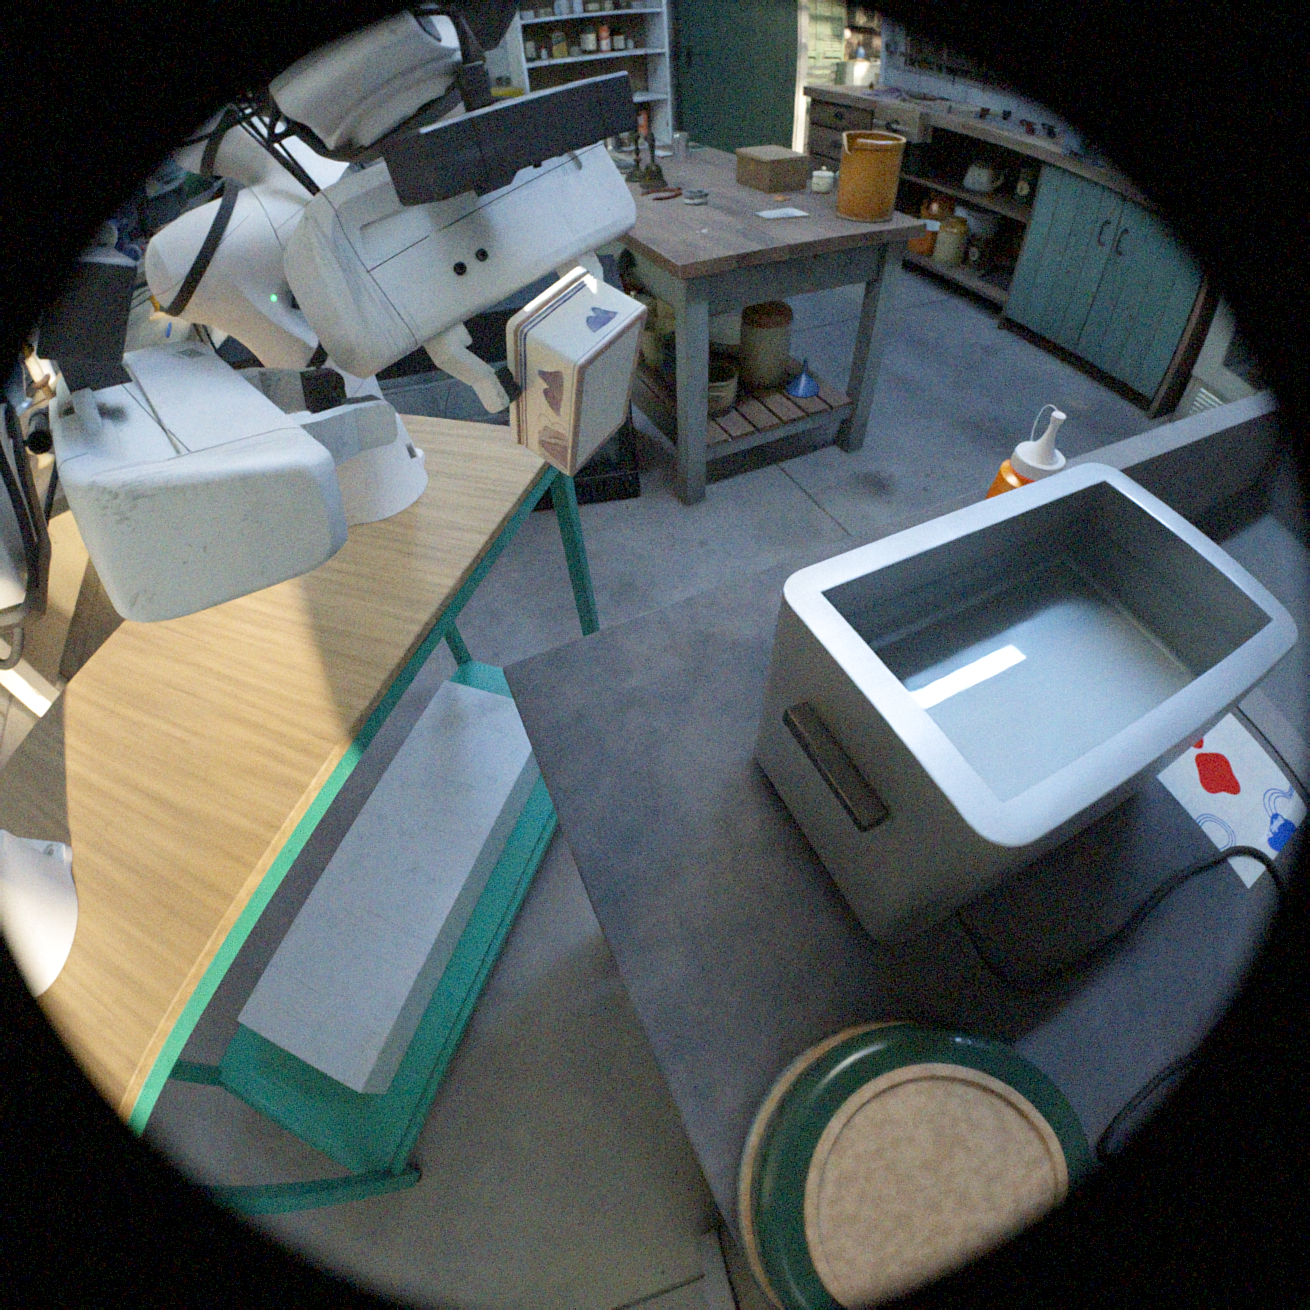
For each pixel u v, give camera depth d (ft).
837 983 1.256
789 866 1.422
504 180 0.857
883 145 4.538
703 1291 2.720
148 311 5.217
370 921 3.330
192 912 1.538
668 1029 1.226
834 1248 0.798
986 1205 0.803
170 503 0.488
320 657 2.081
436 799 3.784
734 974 1.285
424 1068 3.124
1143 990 1.163
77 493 0.454
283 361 1.983
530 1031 3.644
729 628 1.887
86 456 0.467
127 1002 1.381
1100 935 1.252
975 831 0.790
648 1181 3.103
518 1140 3.266
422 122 0.817
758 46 11.874
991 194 9.035
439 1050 3.181
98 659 2.164
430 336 0.878
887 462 6.948
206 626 2.224
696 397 5.686
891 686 0.940
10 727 3.818
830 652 0.991
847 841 1.195
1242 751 1.481
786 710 1.130
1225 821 1.368
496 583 6.127
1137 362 7.138
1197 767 1.471
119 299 0.450
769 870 1.420
